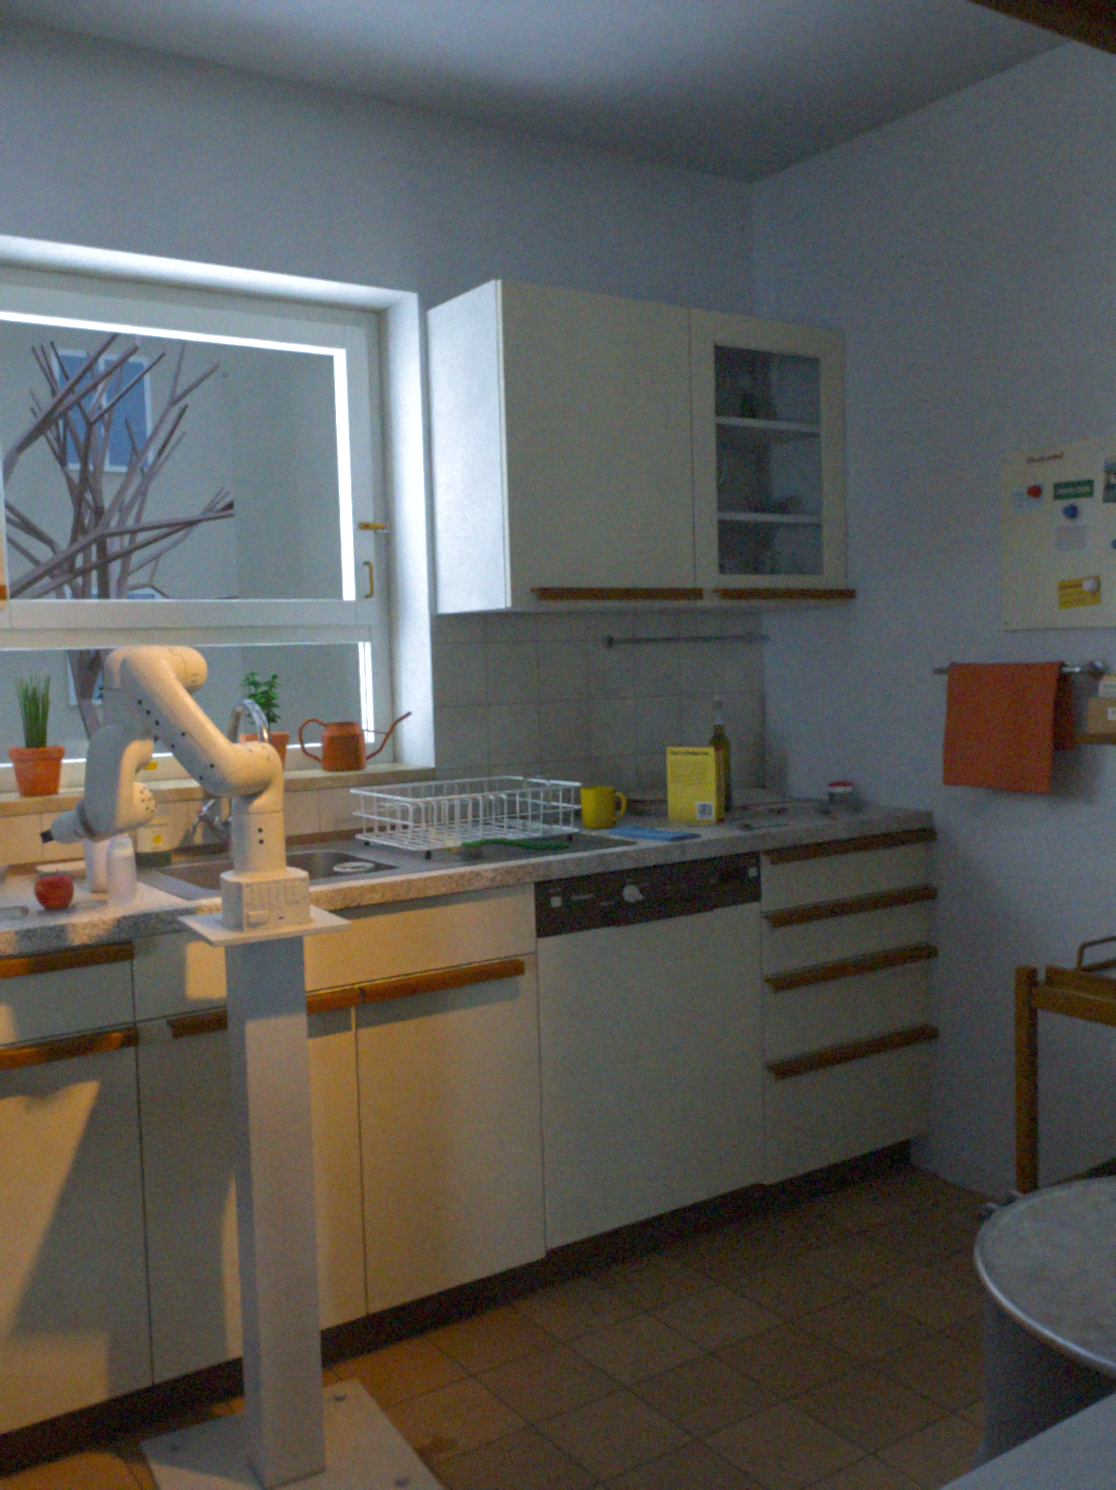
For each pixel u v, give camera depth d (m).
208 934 2.040
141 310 2.963
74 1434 2.286
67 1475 2.212
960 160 3.121
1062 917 3.018
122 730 2.123
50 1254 2.189
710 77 2.997
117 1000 2.233
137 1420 2.345
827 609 3.556
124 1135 2.248
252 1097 2.098
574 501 3.006
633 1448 2.241
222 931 2.060
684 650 3.614
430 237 3.151
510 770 3.323
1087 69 2.842
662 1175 2.897
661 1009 2.878
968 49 2.895
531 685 3.347
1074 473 2.912
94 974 2.211
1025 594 3.033
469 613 3.230
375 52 2.826
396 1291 2.546
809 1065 3.082
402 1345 2.601
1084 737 2.774
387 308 3.263
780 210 3.610
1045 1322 1.146
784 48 2.864
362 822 3.104
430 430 3.165
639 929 2.837
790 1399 2.374
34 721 2.767
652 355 3.112
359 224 3.050
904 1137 3.321
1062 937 3.021
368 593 3.293
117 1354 2.256
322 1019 2.440
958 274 3.146
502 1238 2.675
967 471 3.158
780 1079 3.034
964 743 3.112
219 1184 2.344
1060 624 2.963
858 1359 2.500
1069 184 2.893
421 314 3.146
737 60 2.915
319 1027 2.438
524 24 2.720
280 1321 2.136
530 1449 2.247
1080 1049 3.001
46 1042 2.161
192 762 2.006
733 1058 2.998
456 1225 2.614
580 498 3.015
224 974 2.334
